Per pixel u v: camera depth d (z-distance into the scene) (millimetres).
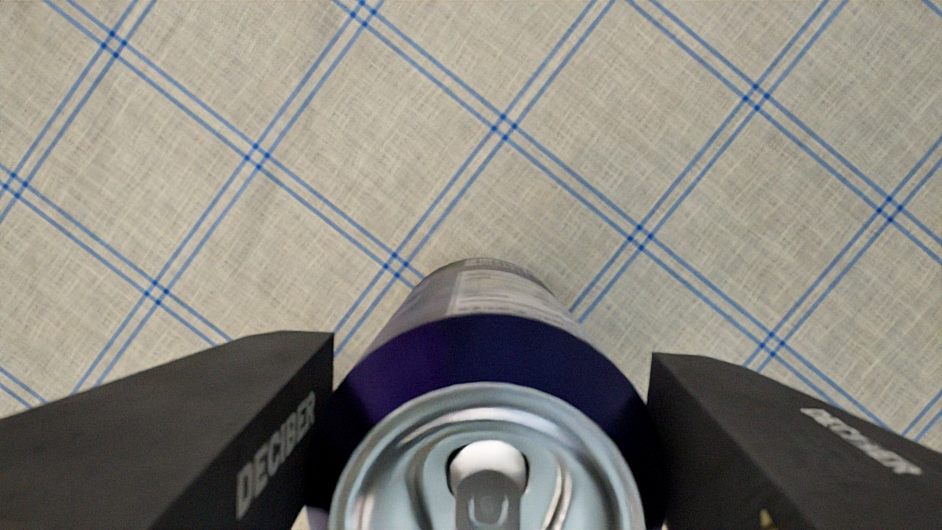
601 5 189
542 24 190
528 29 190
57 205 198
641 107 192
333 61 192
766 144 193
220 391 79
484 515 82
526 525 83
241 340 102
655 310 199
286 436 83
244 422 69
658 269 198
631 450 84
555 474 82
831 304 198
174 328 202
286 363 91
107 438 64
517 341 87
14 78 194
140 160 196
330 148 195
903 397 201
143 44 192
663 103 192
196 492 57
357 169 196
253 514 73
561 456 80
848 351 200
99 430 66
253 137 195
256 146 195
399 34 191
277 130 195
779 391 91
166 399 75
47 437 64
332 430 89
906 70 190
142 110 195
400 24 191
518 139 194
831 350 200
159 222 198
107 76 194
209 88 194
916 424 202
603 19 190
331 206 197
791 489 61
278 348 98
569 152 194
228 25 191
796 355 200
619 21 190
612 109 193
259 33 192
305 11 191
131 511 51
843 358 200
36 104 195
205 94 194
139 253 200
